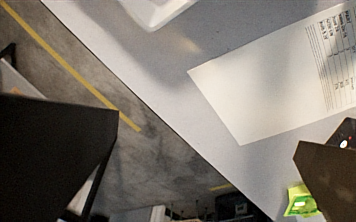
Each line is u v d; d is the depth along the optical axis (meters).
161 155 1.883
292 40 0.209
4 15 1.122
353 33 0.188
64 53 1.290
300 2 0.182
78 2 0.210
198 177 2.057
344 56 0.208
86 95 1.515
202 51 0.235
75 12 0.218
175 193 2.352
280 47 0.217
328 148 0.074
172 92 0.279
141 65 0.257
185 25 0.217
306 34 0.201
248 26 0.209
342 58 0.210
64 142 0.055
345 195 0.061
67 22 0.227
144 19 0.186
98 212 3.269
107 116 0.079
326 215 0.068
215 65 0.244
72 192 0.063
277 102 0.266
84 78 1.411
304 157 0.089
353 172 0.060
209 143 0.337
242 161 0.359
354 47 0.198
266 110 0.277
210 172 1.973
